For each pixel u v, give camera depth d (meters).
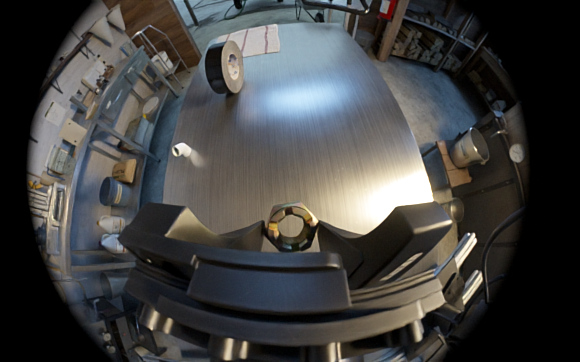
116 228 0.904
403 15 0.879
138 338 0.617
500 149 0.403
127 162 1.088
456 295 0.138
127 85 0.877
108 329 0.353
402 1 0.727
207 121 0.399
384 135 0.329
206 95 0.438
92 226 0.834
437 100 1.313
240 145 0.360
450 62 1.211
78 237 0.639
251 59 0.475
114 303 0.745
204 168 0.353
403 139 0.320
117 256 0.912
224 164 0.350
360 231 0.272
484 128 0.525
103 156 1.076
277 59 0.458
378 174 0.302
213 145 0.370
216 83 0.333
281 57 0.460
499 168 0.424
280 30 0.545
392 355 0.142
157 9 0.934
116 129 1.251
